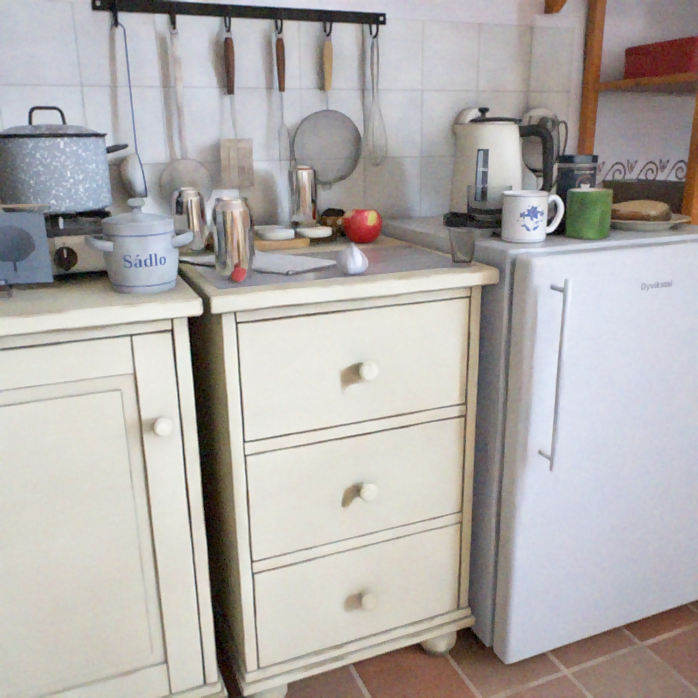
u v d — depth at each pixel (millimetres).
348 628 1298
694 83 1556
